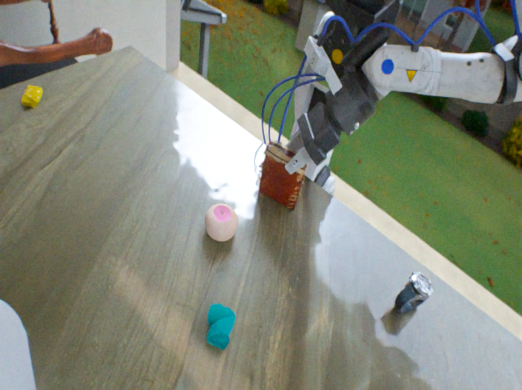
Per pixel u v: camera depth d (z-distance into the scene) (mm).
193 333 539
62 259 568
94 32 1185
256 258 664
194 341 531
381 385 549
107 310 530
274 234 714
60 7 1632
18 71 1241
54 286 534
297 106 863
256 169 837
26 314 495
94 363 475
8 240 565
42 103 823
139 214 669
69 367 463
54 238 590
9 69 1239
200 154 828
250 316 581
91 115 834
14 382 350
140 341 511
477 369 605
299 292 634
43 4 1557
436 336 634
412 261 751
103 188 691
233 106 2369
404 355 594
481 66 538
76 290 539
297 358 550
